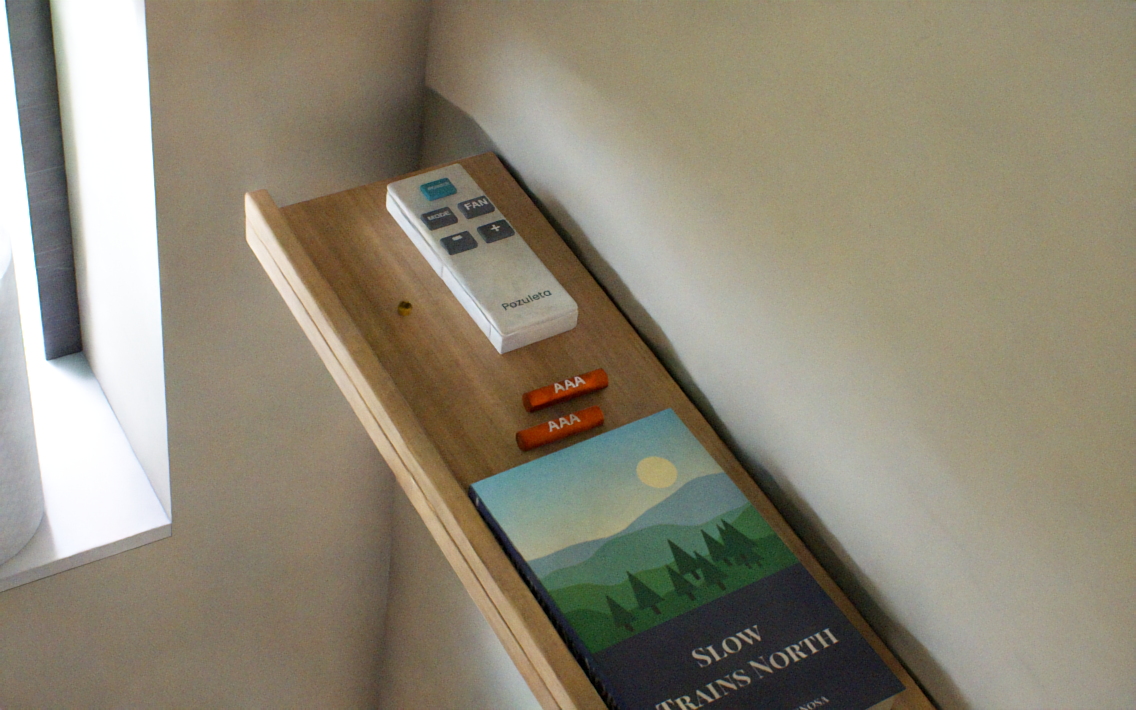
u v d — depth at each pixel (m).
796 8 0.752
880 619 0.822
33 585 1.226
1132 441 0.646
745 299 0.849
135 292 1.163
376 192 1.001
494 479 0.836
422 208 0.968
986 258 0.689
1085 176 0.631
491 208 0.970
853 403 0.794
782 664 0.779
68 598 1.253
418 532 1.337
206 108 1.034
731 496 0.843
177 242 1.090
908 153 0.713
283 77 1.047
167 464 1.217
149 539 1.255
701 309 0.887
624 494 0.837
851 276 0.769
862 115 0.732
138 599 1.292
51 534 1.236
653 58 0.863
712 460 0.858
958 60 0.672
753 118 0.802
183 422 1.195
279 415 1.238
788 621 0.795
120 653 1.322
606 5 0.888
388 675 1.498
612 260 0.955
